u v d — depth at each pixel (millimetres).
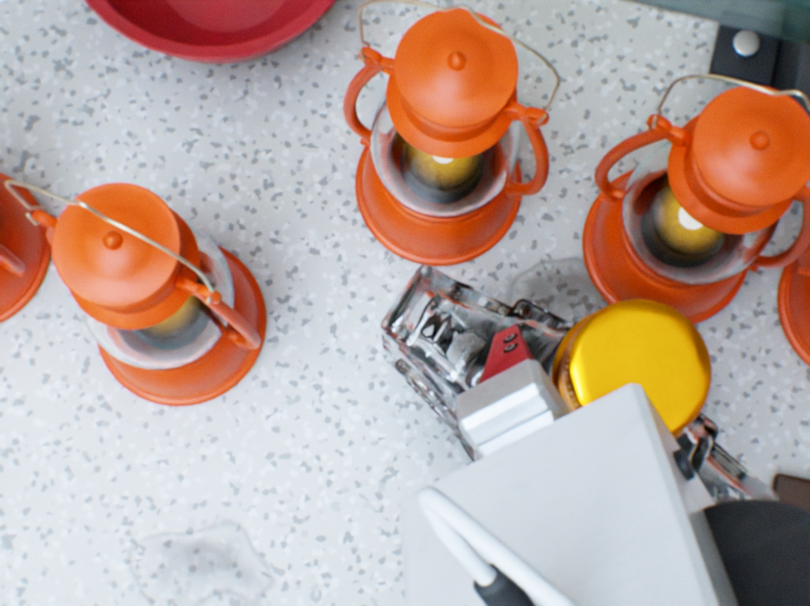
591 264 472
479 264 474
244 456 461
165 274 353
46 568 453
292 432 463
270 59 487
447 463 462
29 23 488
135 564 454
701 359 295
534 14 492
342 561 455
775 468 463
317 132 482
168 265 353
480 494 264
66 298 470
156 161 479
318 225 476
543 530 246
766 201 359
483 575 201
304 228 476
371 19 490
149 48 440
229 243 474
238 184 478
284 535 456
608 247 455
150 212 355
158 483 459
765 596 233
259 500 458
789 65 462
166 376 441
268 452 461
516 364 297
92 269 351
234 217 476
